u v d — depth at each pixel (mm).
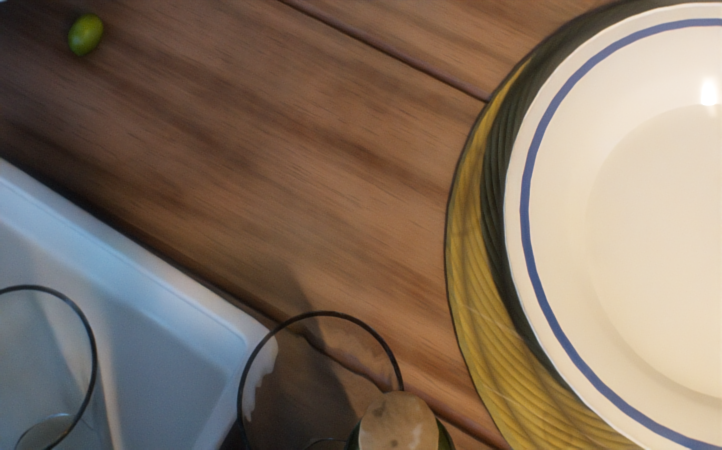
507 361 673
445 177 734
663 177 714
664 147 723
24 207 713
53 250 713
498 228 710
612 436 653
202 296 674
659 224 701
